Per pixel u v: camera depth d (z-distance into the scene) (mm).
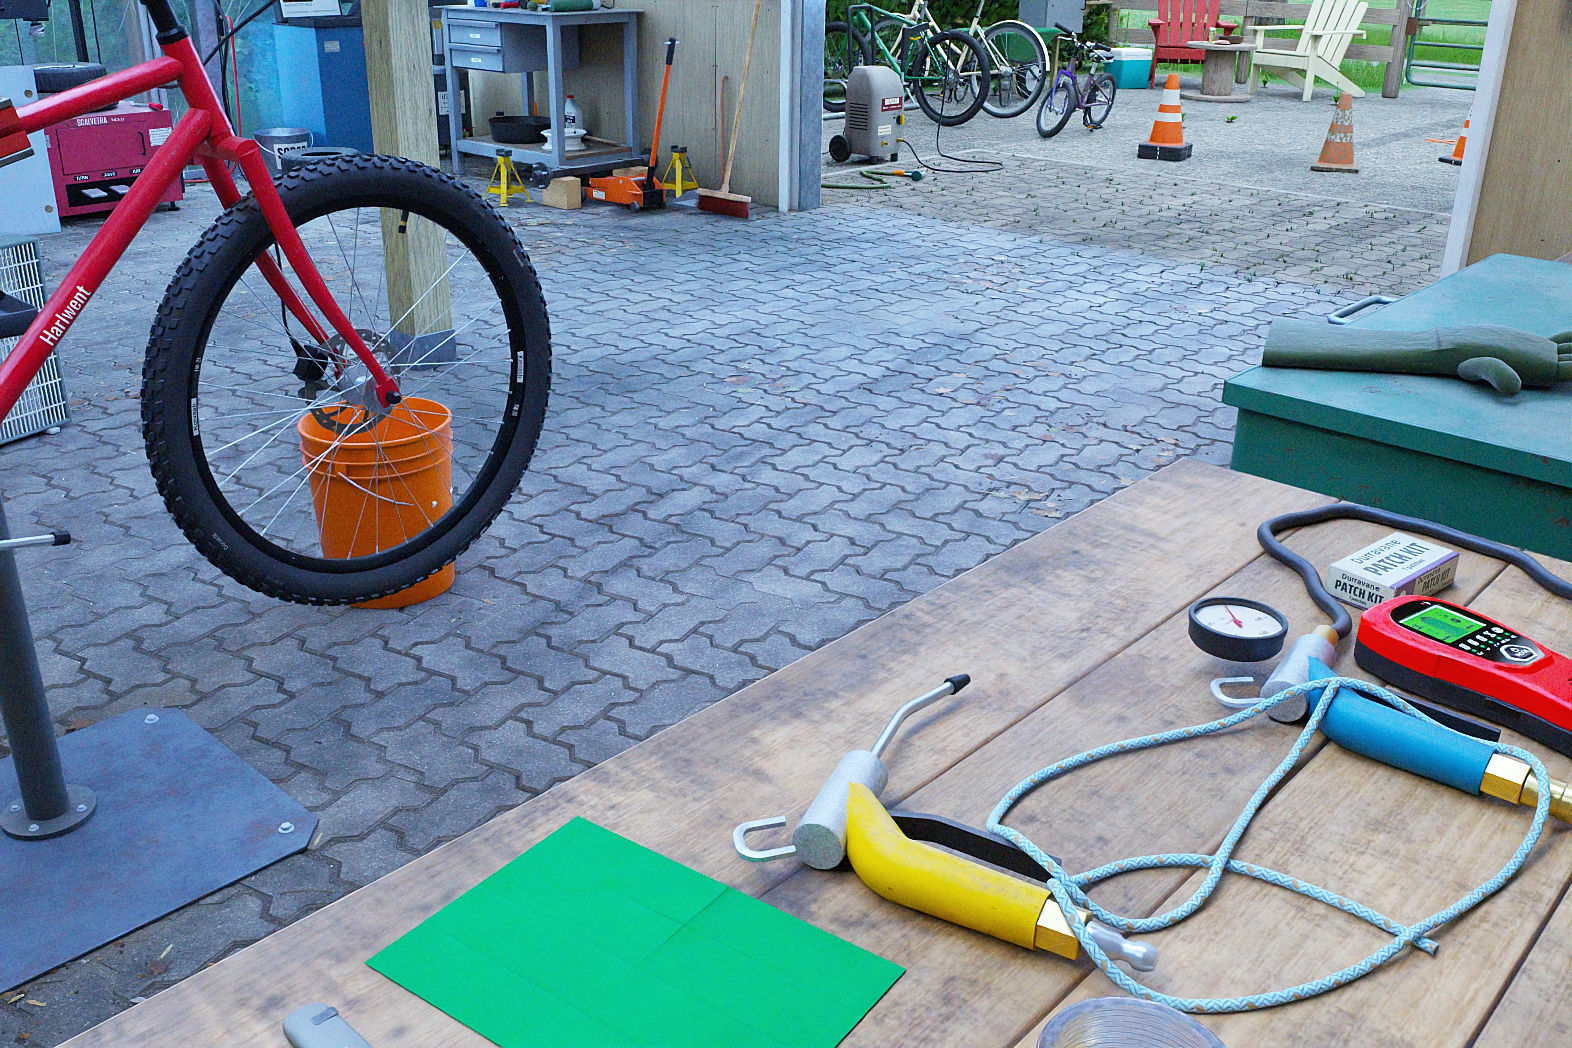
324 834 2123
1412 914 592
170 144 1698
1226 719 723
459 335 4721
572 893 598
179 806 2173
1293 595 880
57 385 3769
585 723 2435
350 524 2746
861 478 3537
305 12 7547
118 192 6347
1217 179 8008
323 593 2032
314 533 3174
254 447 3691
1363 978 555
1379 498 1219
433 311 4317
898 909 593
